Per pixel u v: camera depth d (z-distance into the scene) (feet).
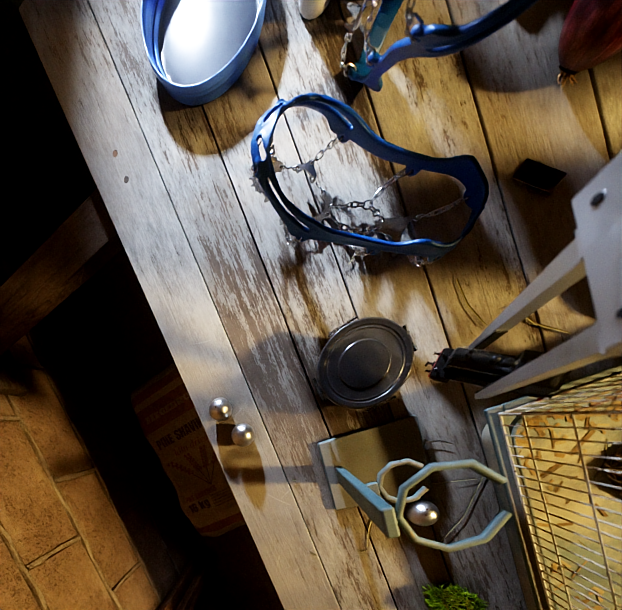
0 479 2.277
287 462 1.644
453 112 1.120
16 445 2.523
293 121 1.266
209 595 4.825
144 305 4.173
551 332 1.193
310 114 1.244
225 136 1.351
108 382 4.384
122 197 1.548
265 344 1.524
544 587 1.185
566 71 0.991
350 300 1.381
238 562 4.780
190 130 1.385
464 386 1.323
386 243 1.131
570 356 0.652
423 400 1.381
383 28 1.087
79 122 1.518
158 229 1.535
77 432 3.301
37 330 3.336
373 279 1.322
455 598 1.450
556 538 1.352
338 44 1.166
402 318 1.326
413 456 1.418
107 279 4.238
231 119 1.328
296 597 1.838
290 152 1.295
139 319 4.246
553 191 1.095
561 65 0.990
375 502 0.891
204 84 1.244
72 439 3.194
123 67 1.401
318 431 1.554
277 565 1.821
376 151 1.093
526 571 1.335
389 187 1.228
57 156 2.402
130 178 1.513
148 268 1.600
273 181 1.072
